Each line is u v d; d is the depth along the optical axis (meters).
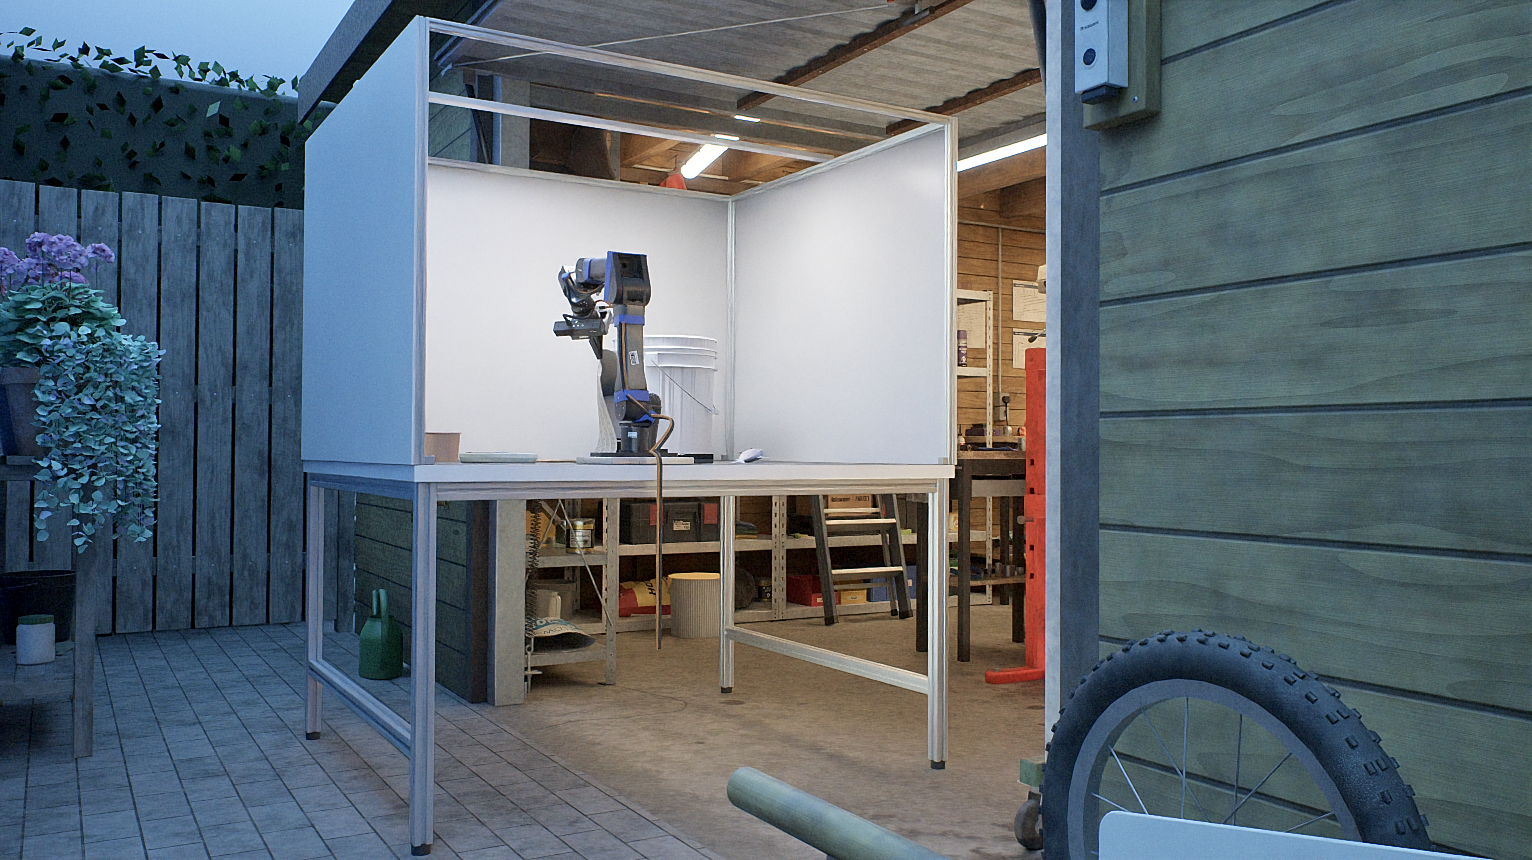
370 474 2.661
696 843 2.445
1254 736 1.324
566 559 4.027
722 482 2.714
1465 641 1.128
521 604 3.783
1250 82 1.340
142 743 3.244
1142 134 1.473
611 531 4.101
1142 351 1.468
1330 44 1.257
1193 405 1.401
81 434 3.006
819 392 3.581
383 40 4.523
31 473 3.053
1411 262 1.178
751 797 0.845
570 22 3.377
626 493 2.593
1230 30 1.364
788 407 3.727
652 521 5.353
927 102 4.092
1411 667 1.173
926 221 3.159
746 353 3.954
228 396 4.993
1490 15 1.117
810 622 5.618
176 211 4.903
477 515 3.797
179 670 4.311
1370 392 1.213
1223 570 1.362
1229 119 1.364
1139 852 1.019
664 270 3.912
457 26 2.407
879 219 3.337
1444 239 1.151
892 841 0.718
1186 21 1.418
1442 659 1.147
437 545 4.132
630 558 5.839
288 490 5.107
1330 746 0.916
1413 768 1.169
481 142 3.691
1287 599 1.291
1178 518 1.417
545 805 2.700
